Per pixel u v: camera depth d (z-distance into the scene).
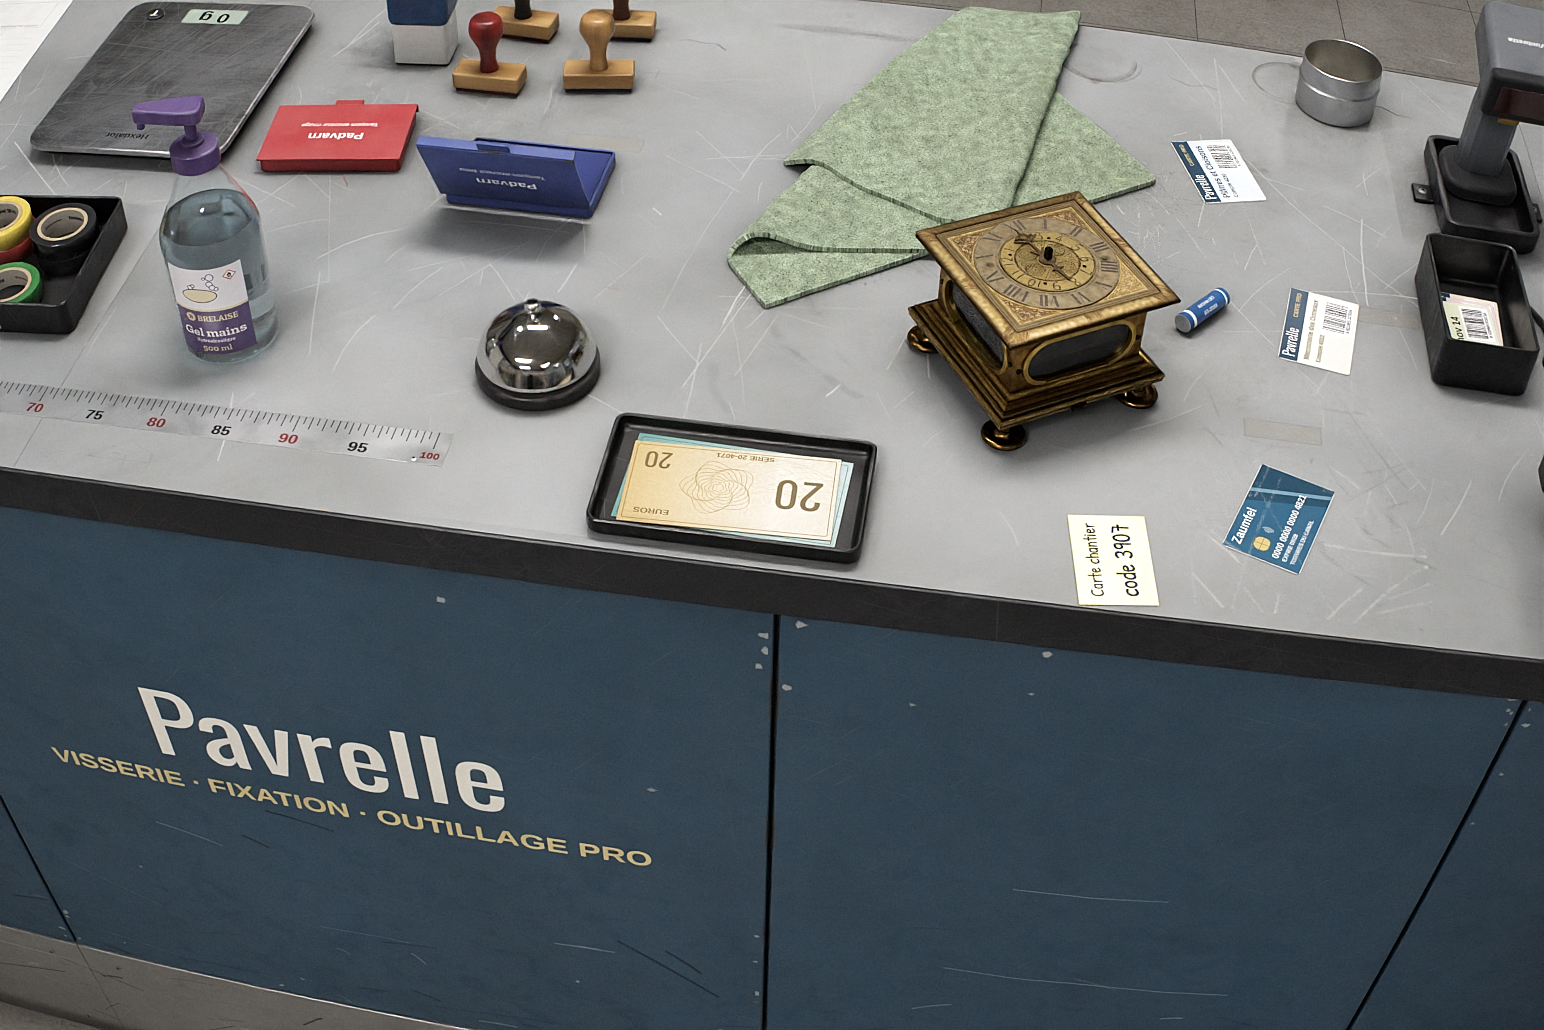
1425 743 1.188
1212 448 1.219
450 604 1.232
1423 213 1.423
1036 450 1.214
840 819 1.339
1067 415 1.238
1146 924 1.385
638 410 1.232
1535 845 1.253
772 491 1.174
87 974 1.765
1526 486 1.201
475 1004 1.643
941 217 1.367
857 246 1.348
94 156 1.443
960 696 1.220
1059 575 1.136
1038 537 1.158
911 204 1.379
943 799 1.304
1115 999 1.472
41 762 1.477
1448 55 3.373
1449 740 1.183
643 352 1.274
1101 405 1.246
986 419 1.234
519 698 1.294
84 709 1.405
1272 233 1.393
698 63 1.539
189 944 1.666
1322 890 1.324
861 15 1.603
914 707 1.235
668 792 1.347
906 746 1.266
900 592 1.128
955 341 1.238
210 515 1.177
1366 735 1.190
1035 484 1.191
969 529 1.162
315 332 1.284
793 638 1.203
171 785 1.461
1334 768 1.219
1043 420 1.234
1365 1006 1.437
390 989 1.652
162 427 1.211
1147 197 1.419
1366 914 1.340
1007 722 1.232
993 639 1.146
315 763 1.397
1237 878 1.326
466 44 1.560
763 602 1.153
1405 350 1.299
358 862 1.494
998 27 1.572
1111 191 1.414
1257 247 1.379
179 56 1.519
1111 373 1.220
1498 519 1.178
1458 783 1.214
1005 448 1.206
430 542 1.161
